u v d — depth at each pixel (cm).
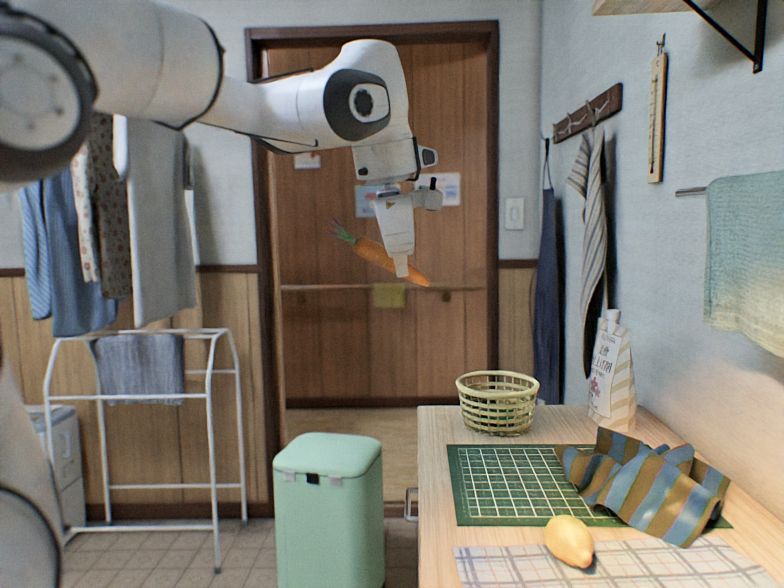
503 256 225.4
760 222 65.2
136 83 48.7
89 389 237.9
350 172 359.4
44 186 176.9
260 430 237.6
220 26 218.6
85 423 239.8
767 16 78.9
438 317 368.7
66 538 225.7
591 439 104.9
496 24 213.8
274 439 241.7
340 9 216.3
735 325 71.7
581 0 163.8
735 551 70.0
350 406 376.7
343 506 168.7
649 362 119.2
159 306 191.6
